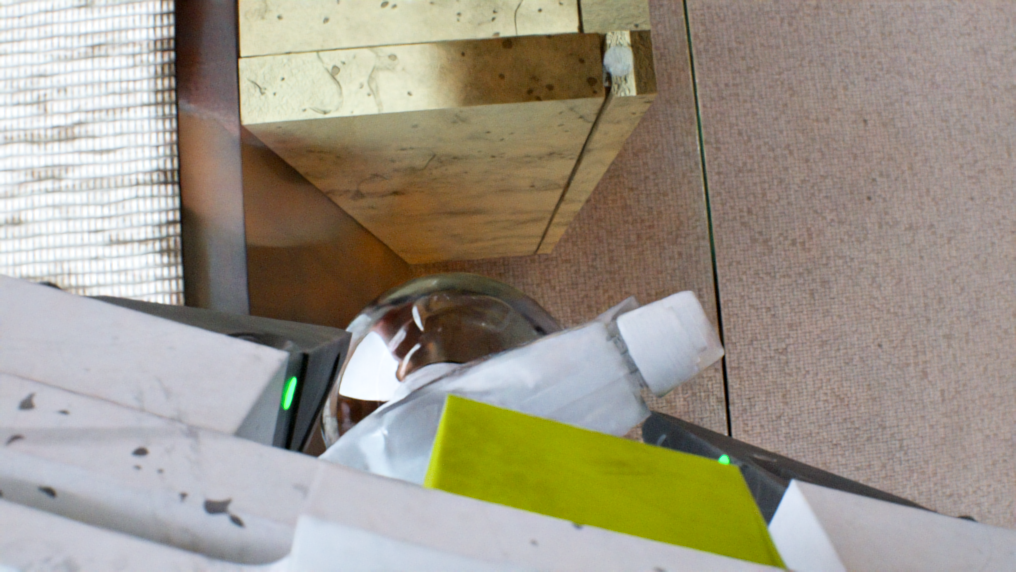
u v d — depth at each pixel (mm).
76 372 71
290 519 59
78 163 301
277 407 89
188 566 53
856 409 1075
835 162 1102
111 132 303
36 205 300
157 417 67
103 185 301
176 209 301
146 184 302
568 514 54
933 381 1082
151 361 77
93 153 302
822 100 1108
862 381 1078
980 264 1098
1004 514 1070
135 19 307
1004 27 1129
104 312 83
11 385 64
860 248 1093
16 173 300
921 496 1068
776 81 1108
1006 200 1107
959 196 1105
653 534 54
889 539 84
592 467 61
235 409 73
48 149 301
